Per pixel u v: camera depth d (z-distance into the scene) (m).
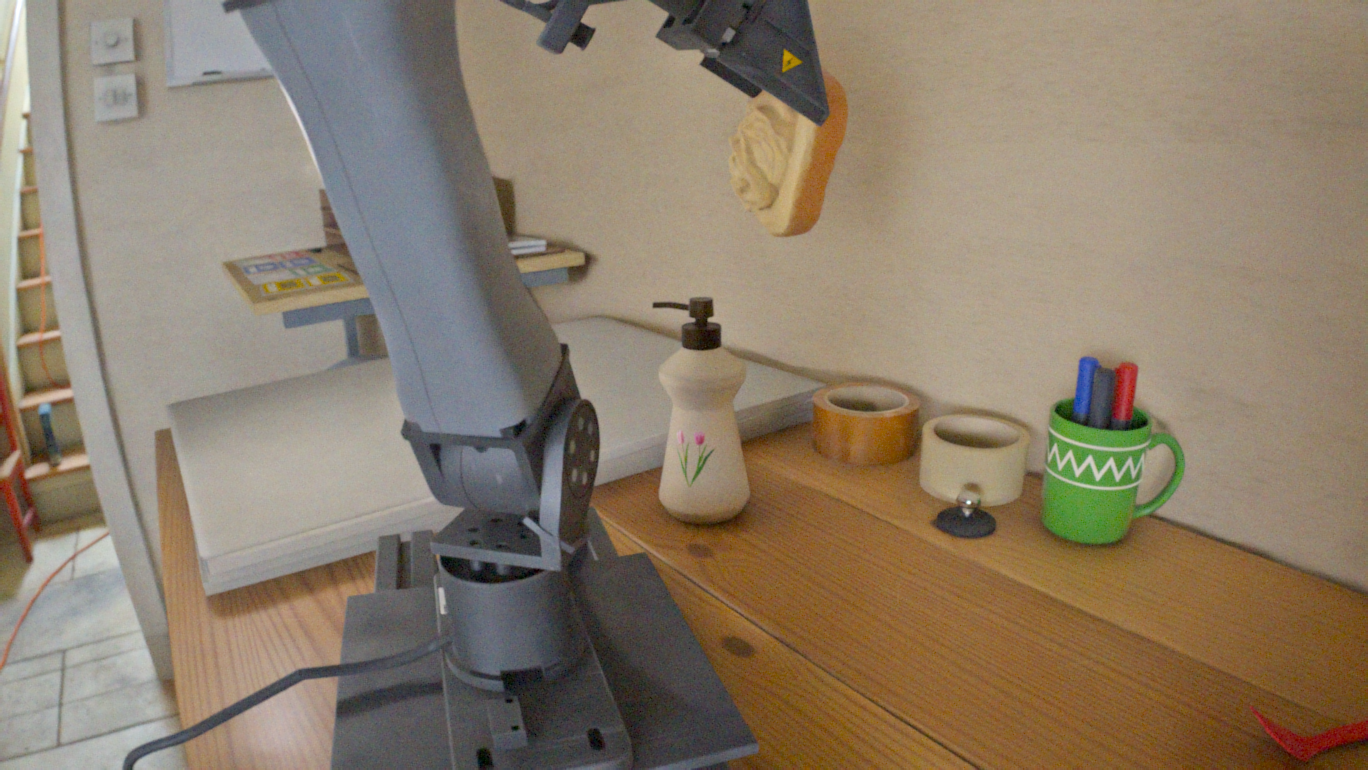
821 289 0.907
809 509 0.654
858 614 0.505
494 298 0.299
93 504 2.354
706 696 0.366
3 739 1.284
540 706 0.346
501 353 0.307
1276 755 0.331
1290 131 0.464
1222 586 0.491
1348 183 0.437
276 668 0.451
